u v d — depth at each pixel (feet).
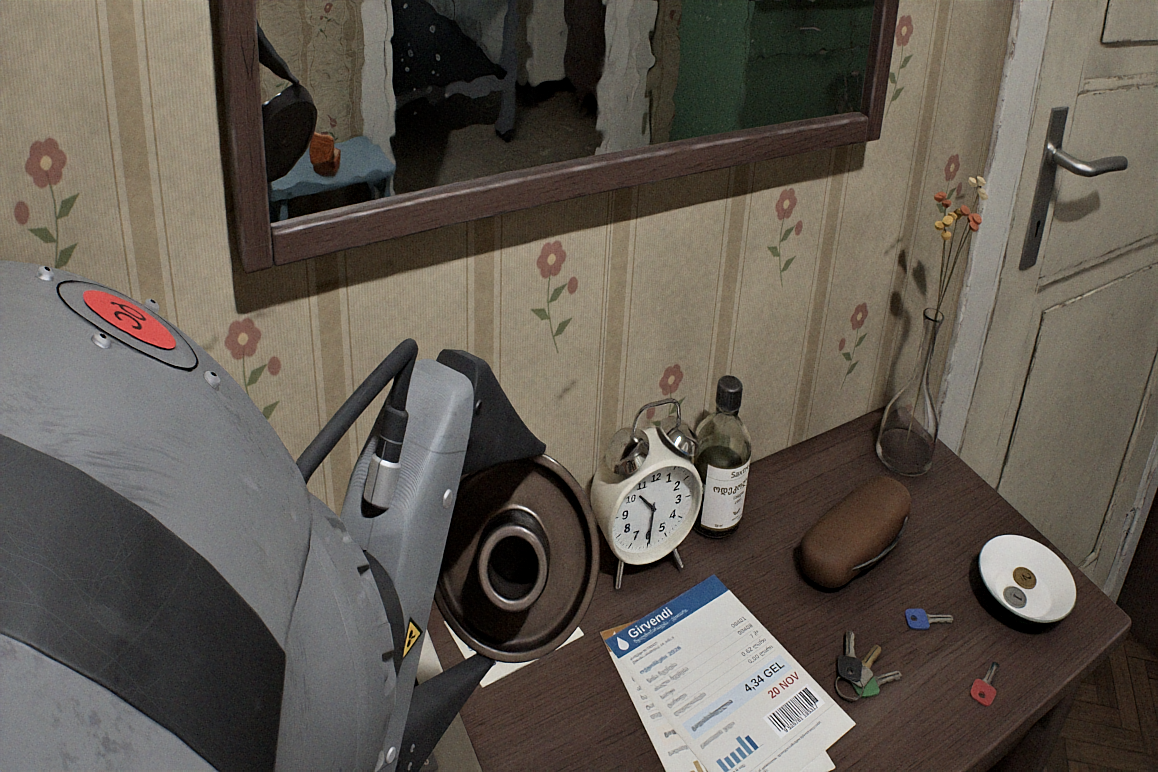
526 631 1.579
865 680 2.616
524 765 2.368
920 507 3.237
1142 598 6.335
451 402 1.118
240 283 2.145
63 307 0.512
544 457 1.547
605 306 2.756
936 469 3.407
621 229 2.677
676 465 2.733
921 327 3.650
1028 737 3.027
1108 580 6.306
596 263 2.677
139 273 2.001
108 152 1.862
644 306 2.834
